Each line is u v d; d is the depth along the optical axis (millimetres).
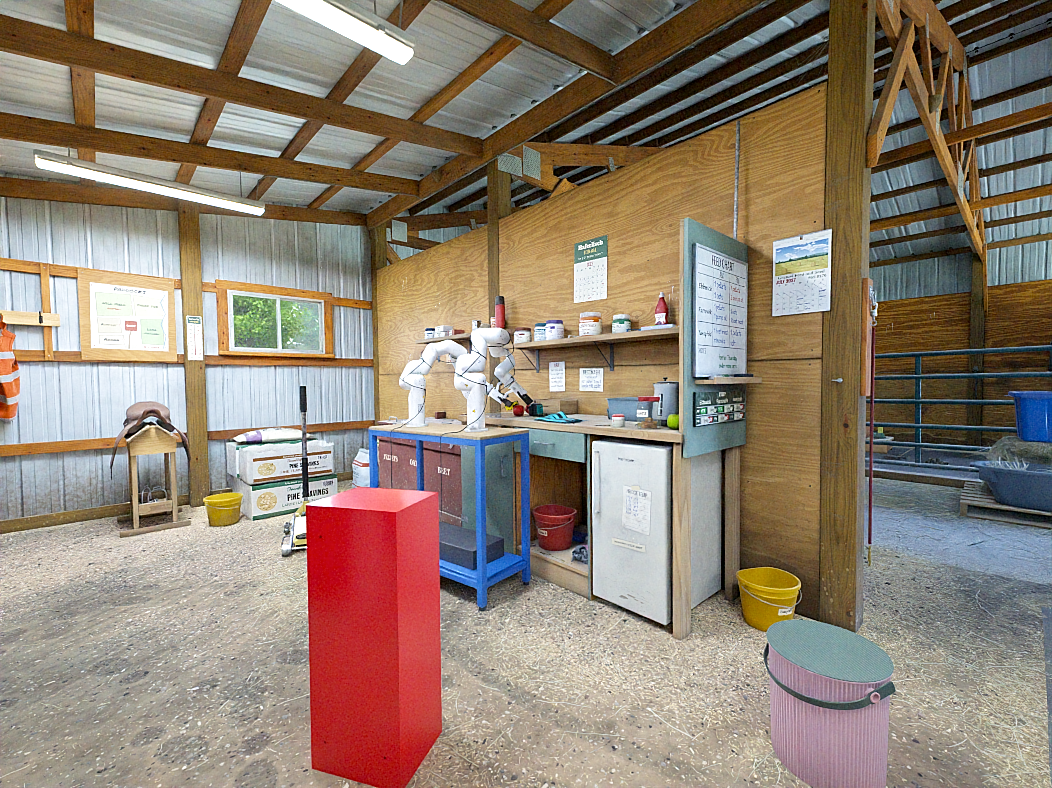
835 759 1256
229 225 4557
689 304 1937
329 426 5203
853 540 2038
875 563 2836
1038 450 3745
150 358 4128
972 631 2076
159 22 2234
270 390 4831
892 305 7839
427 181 4437
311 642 1349
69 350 3825
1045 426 3733
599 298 3010
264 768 1371
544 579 2627
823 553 2124
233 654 1944
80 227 3853
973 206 5186
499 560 2525
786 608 2035
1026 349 4412
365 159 3947
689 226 1922
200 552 3124
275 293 4805
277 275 4852
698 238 1976
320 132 3471
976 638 2021
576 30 2660
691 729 1502
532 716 1564
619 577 2220
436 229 6133
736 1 2294
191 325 4216
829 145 2057
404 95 3097
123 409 4055
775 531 2272
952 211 5311
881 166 5999
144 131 3189
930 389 7521
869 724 1238
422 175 4526
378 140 3698
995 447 4011
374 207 5357
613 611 2269
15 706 1656
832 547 2097
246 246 4671
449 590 2509
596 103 3680
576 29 2622
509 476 2777
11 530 3604
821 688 1261
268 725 1541
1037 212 6269
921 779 1317
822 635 1440
